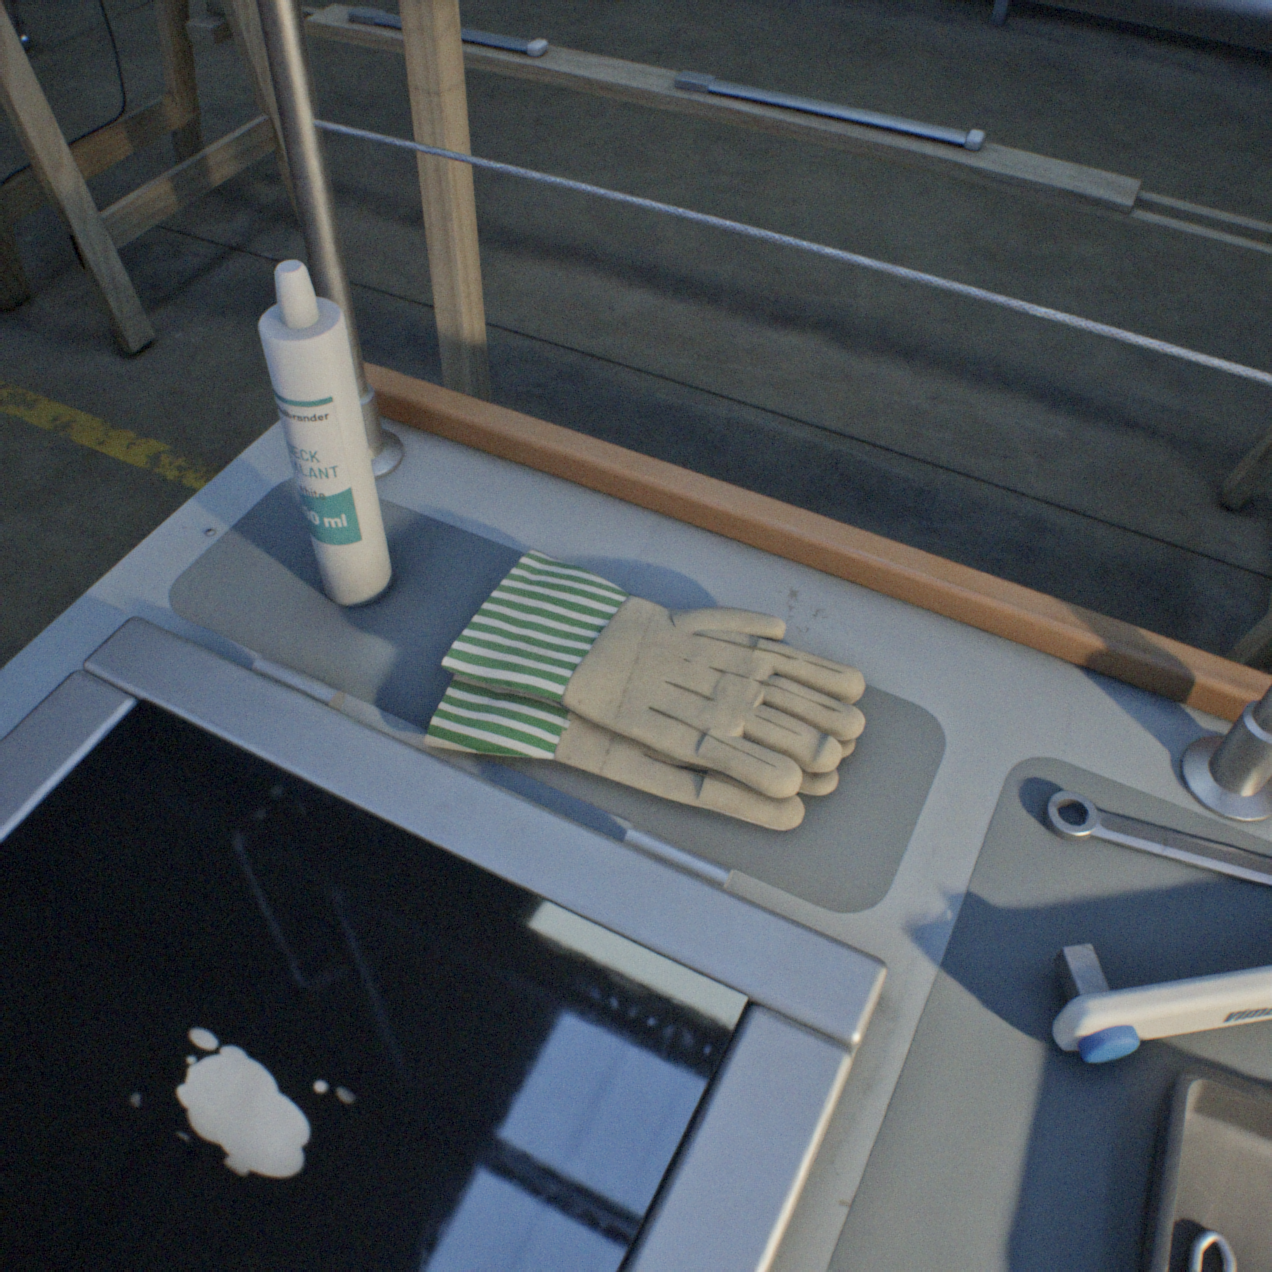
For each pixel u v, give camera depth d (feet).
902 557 2.524
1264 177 9.735
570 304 8.109
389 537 2.692
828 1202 1.716
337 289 2.490
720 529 2.679
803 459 6.974
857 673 2.303
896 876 2.101
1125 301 8.273
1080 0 4.316
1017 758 2.281
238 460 2.881
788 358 7.689
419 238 8.735
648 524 2.730
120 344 7.612
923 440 7.117
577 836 1.980
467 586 2.586
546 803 2.203
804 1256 1.664
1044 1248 1.668
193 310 8.060
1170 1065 1.857
